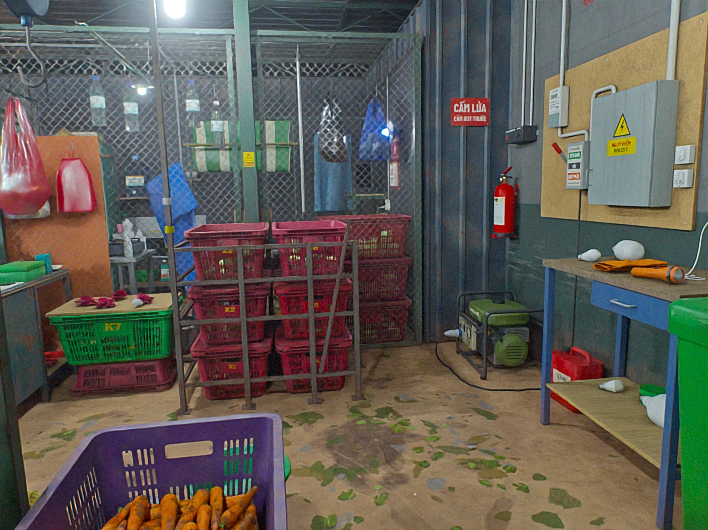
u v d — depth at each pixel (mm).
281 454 1066
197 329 3850
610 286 1957
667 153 2159
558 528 1773
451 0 3548
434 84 3615
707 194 2031
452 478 2093
